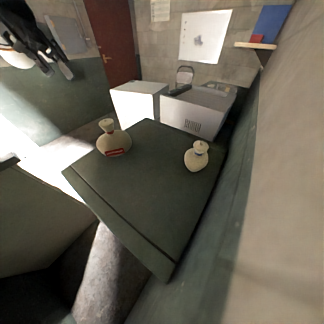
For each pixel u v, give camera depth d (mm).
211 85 1581
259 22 924
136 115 1100
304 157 67
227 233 113
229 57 1569
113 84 2207
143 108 1008
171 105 617
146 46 2131
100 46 1692
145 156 378
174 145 419
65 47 1297
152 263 193
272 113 163
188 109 574
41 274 670
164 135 460
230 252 90
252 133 224
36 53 193
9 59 327
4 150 385
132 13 1810
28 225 515
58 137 1823
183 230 233
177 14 1551
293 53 197
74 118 1905
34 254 607
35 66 1240
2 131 477
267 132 148
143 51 2234
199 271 122
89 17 1410
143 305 332
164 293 199
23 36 184
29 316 465
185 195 288
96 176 319
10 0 161
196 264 142
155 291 287
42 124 1561
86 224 909
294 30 293
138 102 977
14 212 444
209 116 533
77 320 589
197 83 2091
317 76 91
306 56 133
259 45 600
